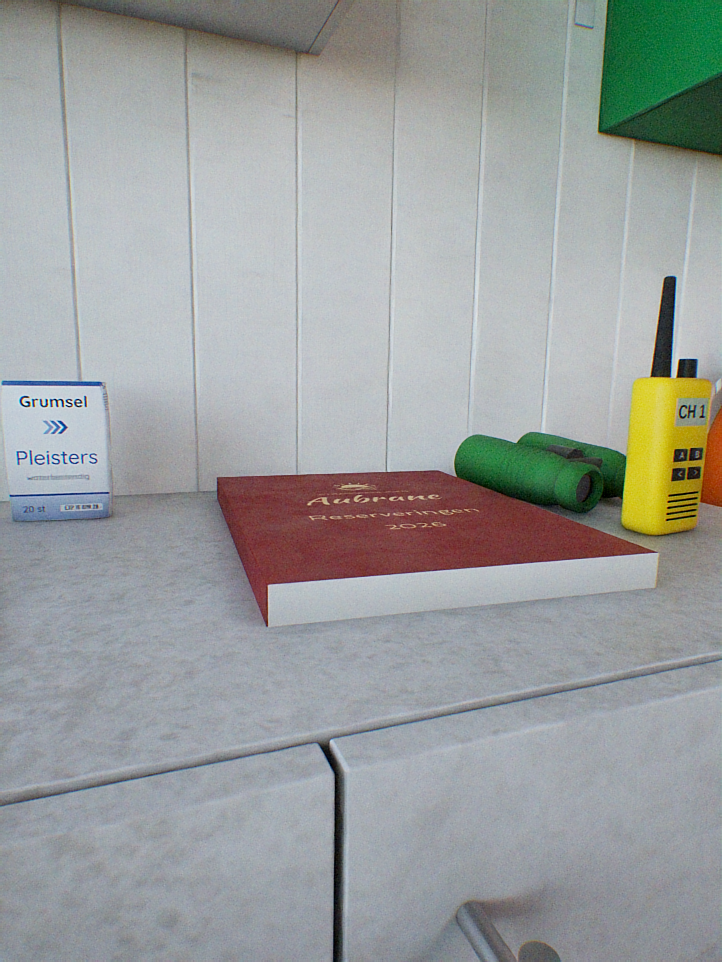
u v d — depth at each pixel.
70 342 0.544
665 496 0.453
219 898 0.180
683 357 0.795
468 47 0.628
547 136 0.675
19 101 0.503
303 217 0.597
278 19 0.519
